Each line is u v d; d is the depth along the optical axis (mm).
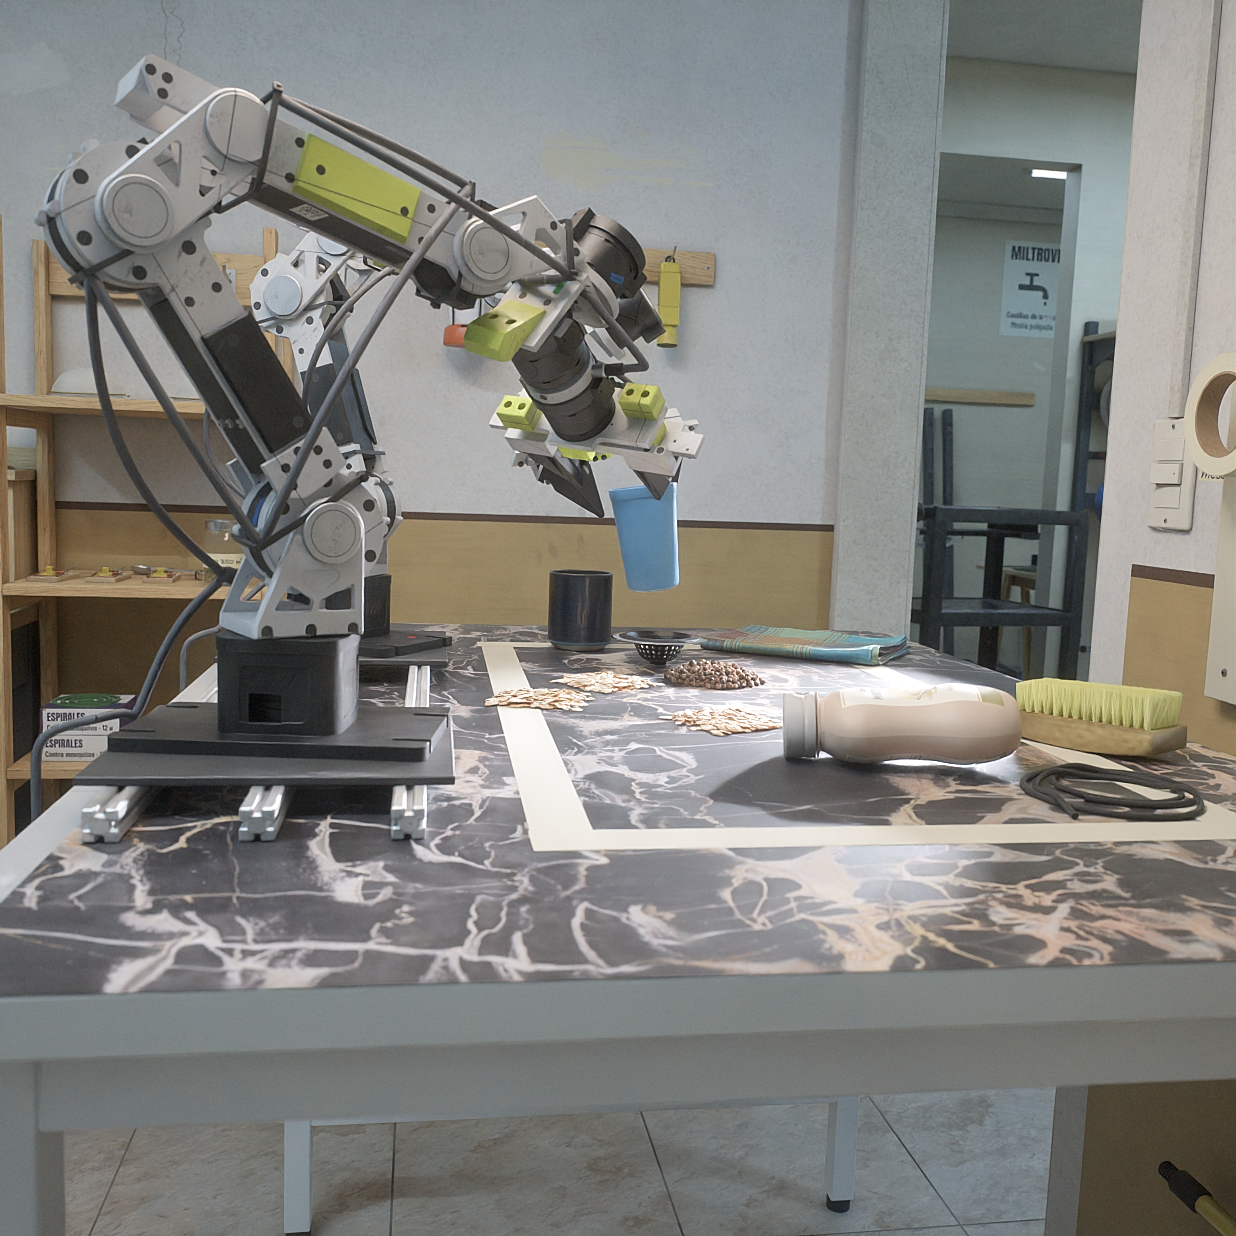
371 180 808
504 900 619
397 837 712
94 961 526
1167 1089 1341
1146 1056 584
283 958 537
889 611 2459
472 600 2354
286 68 2188
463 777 866
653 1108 1818
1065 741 1033
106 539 2232
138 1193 1871
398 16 2208
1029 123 4663
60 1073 507
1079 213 4738
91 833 685
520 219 2285
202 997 502
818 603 2468
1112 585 1465
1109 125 4716
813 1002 544
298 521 802
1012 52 4521
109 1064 509
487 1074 535
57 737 2018
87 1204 1839
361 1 2195
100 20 2129
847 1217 1875
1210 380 1166
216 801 781
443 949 553
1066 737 1032
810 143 2356
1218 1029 589
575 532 2371
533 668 1362
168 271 745
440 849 699
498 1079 536
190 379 817
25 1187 510
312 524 806
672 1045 547
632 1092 546
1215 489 1278
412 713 904
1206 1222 1272
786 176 2356
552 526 2362
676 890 644
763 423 2406
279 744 793
